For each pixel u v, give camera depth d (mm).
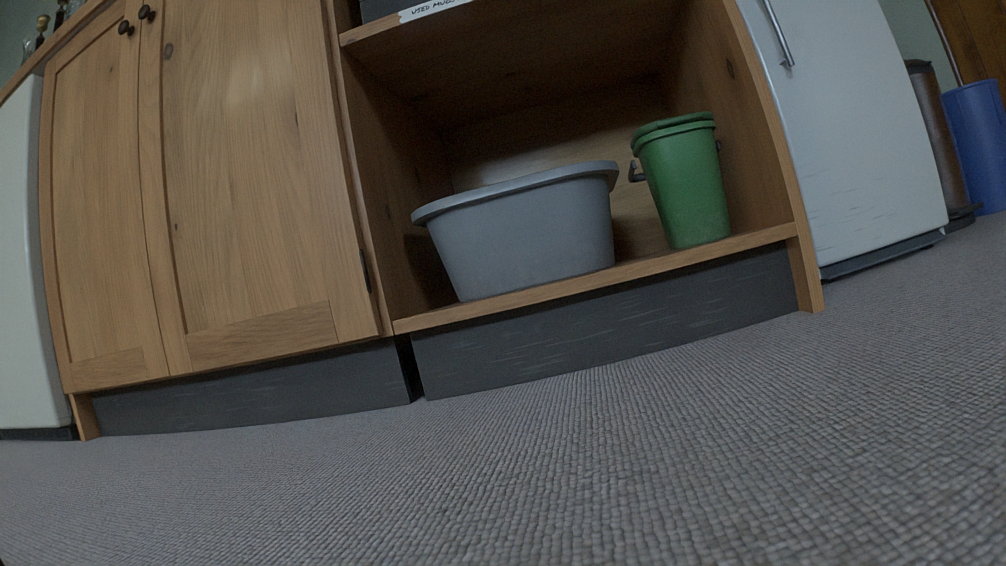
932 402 222
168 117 707
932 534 122
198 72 699
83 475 480
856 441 226
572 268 702
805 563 148
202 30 702
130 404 786
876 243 700
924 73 790
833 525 164
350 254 640
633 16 790
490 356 684
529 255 705
